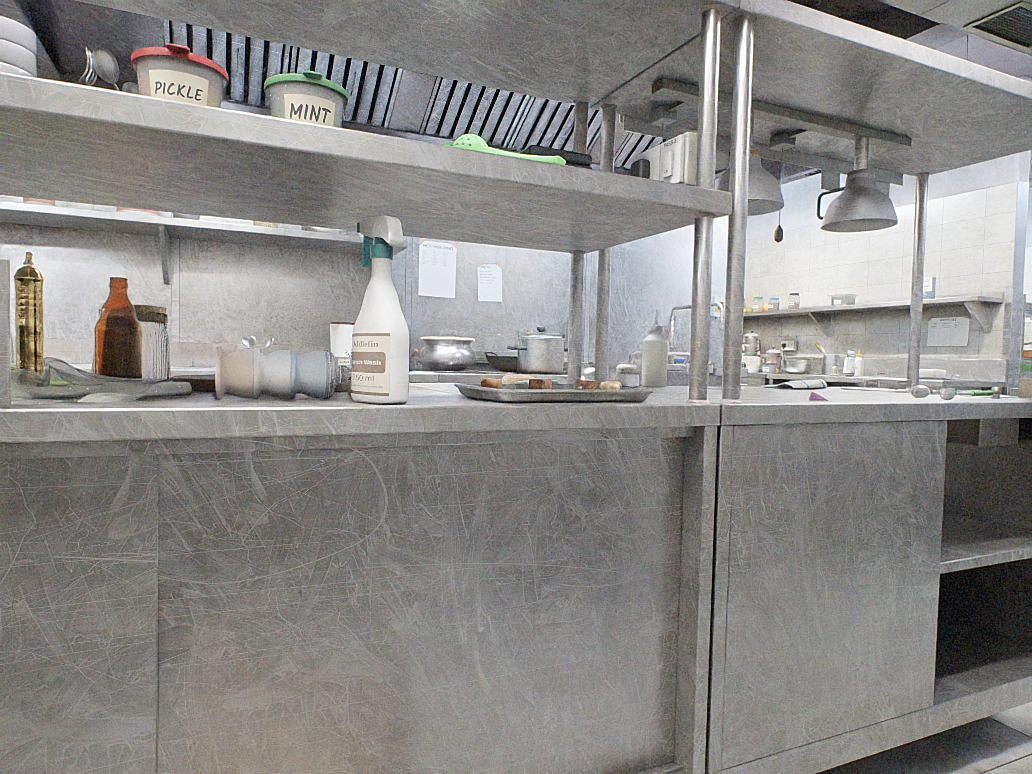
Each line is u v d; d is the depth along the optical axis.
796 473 1.213
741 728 1.186
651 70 1.337
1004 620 1.788
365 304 0.937
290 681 0.905
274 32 1.218
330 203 1.095
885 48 1.239
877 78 1.349
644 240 4.127
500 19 1.151
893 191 5.206
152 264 3.018
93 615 0.789
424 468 0.971
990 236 4.545
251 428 0.817
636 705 1.150
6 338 0.713
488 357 3.446
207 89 0.845
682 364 3.687
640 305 4.137
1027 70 4.290
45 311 2.858
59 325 2.881
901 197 5.144
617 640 1.127
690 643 1.151
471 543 1.008
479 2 1.098
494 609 1.029
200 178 0.957
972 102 1.458
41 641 0.769
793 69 1.317
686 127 1.656
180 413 0.784
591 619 1.104
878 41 1.230
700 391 1.114
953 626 1.853
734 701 1.175
